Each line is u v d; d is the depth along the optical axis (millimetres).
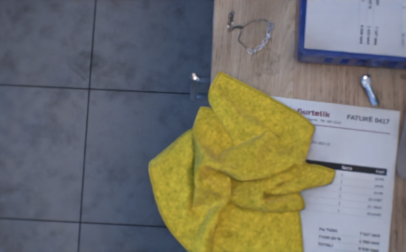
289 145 1397
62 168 2307
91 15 2375
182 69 2354
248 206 1369
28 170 2305
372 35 1438
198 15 2379
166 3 2383
